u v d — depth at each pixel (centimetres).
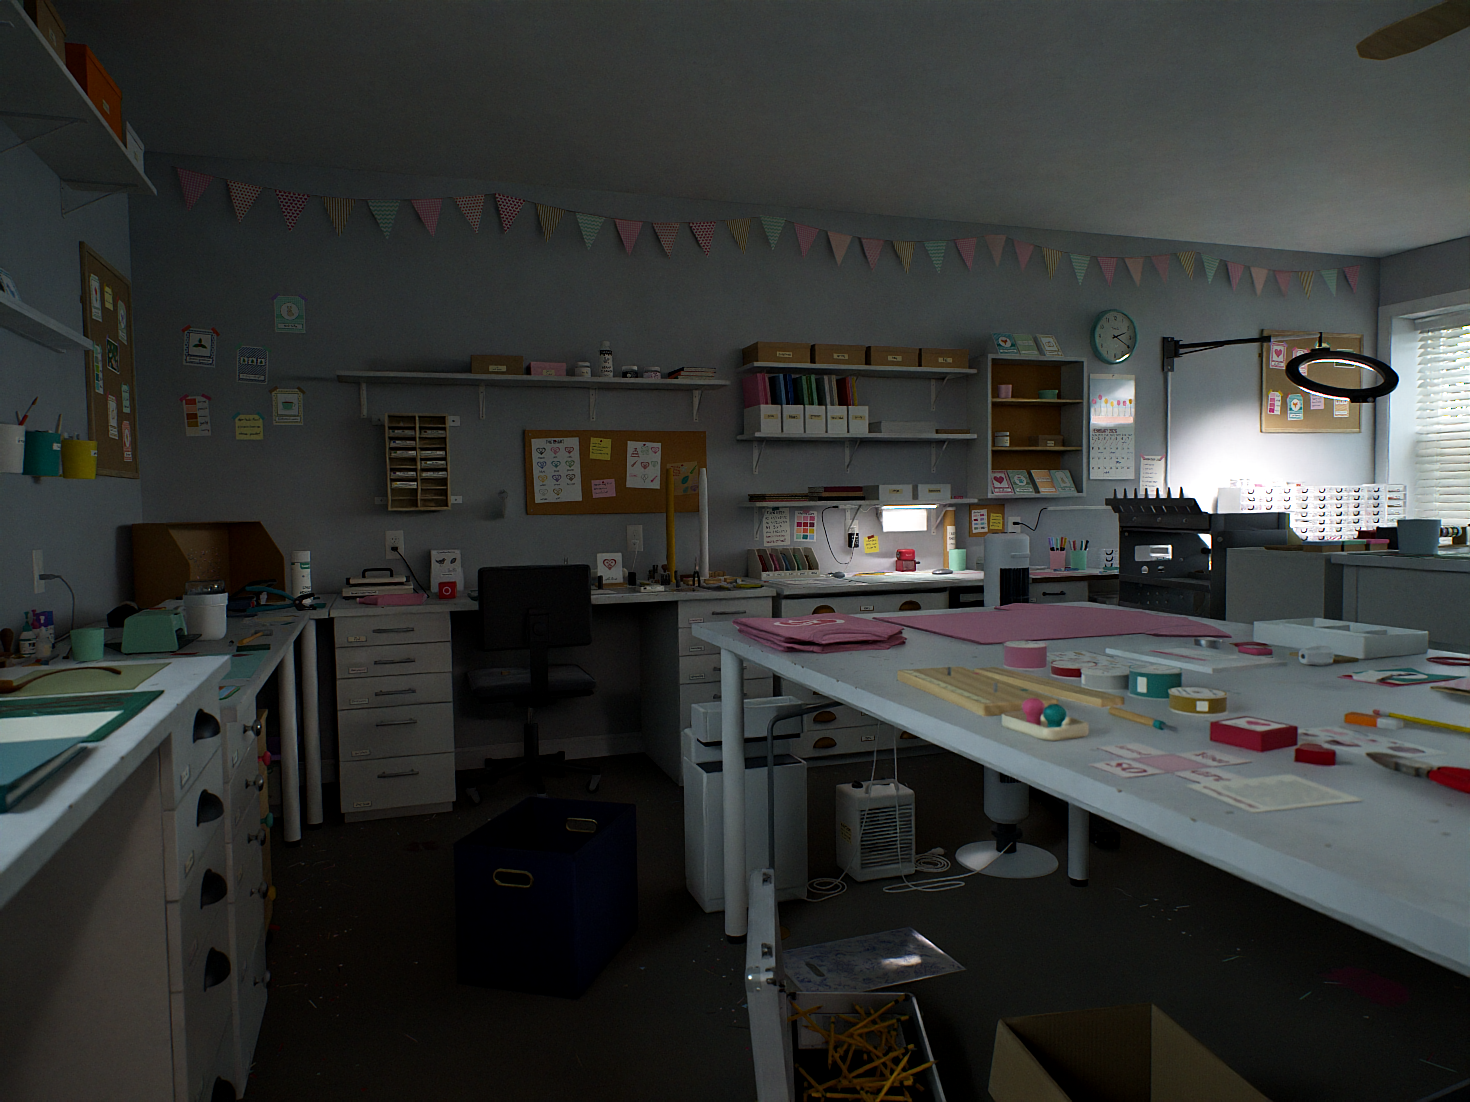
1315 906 90.0
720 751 274.9
